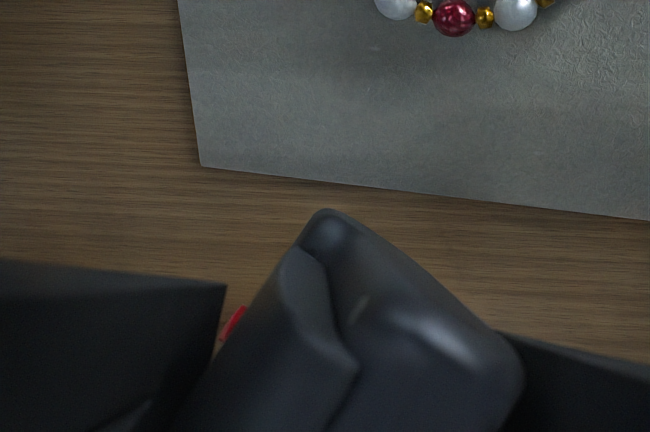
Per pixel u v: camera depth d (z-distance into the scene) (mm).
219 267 180
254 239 174
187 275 183
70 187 170
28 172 168
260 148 154
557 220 162
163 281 52
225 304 188
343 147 152
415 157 152
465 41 135
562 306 177
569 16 130
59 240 180
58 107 156
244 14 136
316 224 85
